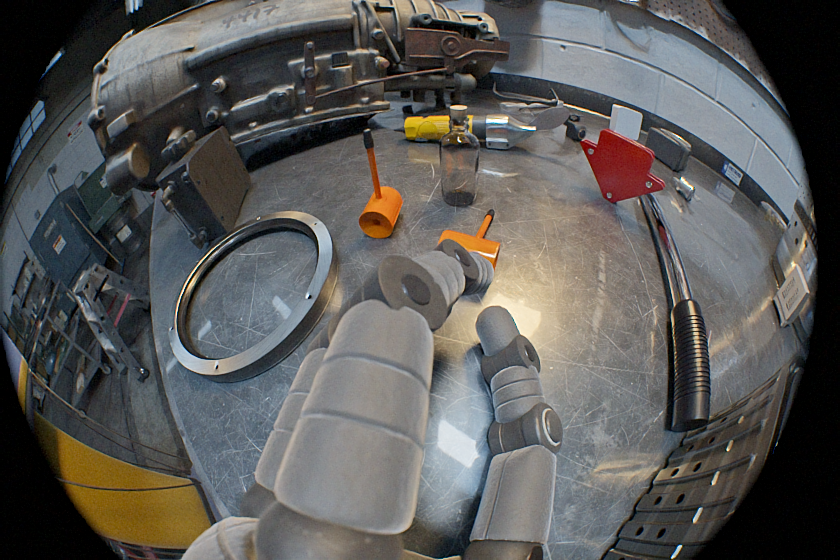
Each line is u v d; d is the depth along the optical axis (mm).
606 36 352
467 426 121
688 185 221
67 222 987
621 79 418
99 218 1595
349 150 417
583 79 507
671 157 290
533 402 93
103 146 187
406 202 274
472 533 53
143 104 217
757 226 156
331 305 191
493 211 236
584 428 104
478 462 106
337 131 491
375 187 216
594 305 158
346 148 427
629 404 104
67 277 1099
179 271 254
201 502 431
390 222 220
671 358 111
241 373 143
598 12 307
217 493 88
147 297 1191
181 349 151
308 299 174
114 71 124
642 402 101
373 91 433
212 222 270
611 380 118
